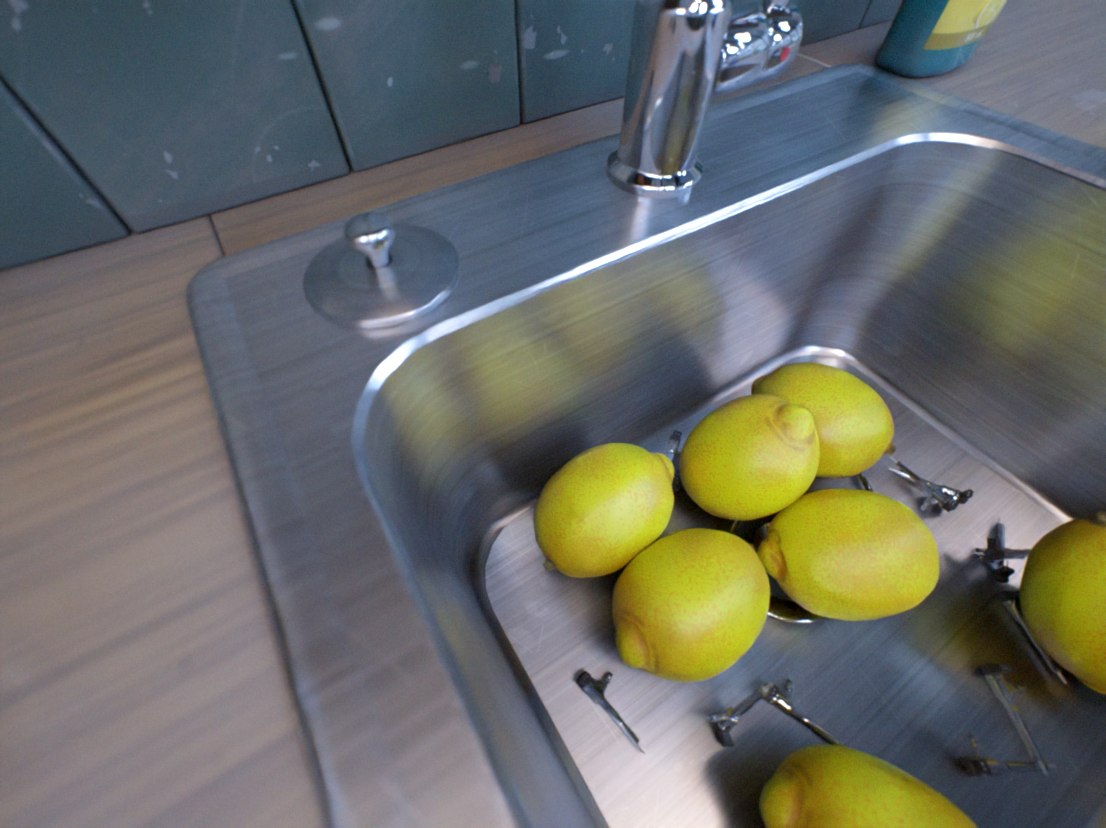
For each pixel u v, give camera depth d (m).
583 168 0.263
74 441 0.161
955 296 0.329
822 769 0.202
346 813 0.102
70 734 0.114
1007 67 0.352
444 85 0.256
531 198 0.245
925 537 0.250
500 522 0.323
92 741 0.113
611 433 0.334
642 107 0.220
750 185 0.253
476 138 0.288
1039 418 0.317
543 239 0.224
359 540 0.139
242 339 0.186
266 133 0.228
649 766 0.246
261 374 0.176
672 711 0.260
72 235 0.216
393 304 0.188
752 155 0.272
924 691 0.266
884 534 0.246
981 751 0.246
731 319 0.319
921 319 0.353
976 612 0.291
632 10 0.283
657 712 0.260
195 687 0.119
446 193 0.245
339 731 0.110
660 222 0.233
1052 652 0.259
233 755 0.111
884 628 0.285
